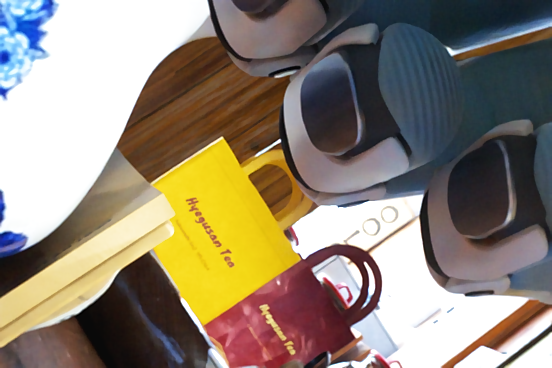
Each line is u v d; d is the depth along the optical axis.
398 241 4.506
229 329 1.514
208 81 2.272
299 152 0.096
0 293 0.214
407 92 0.080
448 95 0.082
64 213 0.200
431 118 0.081
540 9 0.118
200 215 1.444
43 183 0.186
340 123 0.082
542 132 0.080
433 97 0.081
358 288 3.257
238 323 1.516
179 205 1.439
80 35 0.183
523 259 0.081
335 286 2.430
